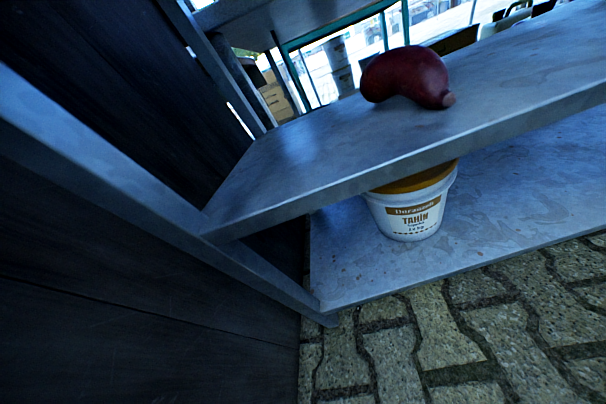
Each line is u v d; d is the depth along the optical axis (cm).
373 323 50.0
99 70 27.9
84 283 19.4
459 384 37.0
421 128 21.4
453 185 59.1
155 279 25.4
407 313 49.1
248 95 52.7
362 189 20.2
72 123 13.9
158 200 17.8
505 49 33.4
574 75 18.7
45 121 12.6
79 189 14.7
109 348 19.5
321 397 42.6
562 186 46.5
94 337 18.8
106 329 19.8
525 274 46.6
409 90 24.3
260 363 37.0
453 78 31.0
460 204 52.8
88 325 18.7
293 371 45.4
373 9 118.6
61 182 14.1
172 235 19.5
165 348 23.8
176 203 19.4
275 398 37.5
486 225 45.6
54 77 22.9
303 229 86.3
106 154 15.2
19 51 20.8
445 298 48.8
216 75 40.0
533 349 37.1
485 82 25.1
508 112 17.8
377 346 45.8
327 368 46.0
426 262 43.8
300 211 20.8
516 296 44.2
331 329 52.2
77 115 23.7
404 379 40.0
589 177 45.9
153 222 18.0
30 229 17.5
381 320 49.9
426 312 47.6
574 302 40.1
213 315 31.4
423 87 22.6
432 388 37.7
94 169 14.2
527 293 43.8
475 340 41.0
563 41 26.7
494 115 18.2
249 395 32.4
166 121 36.0
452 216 50.8
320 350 49.4
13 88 11.8
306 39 116.0
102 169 14.6
